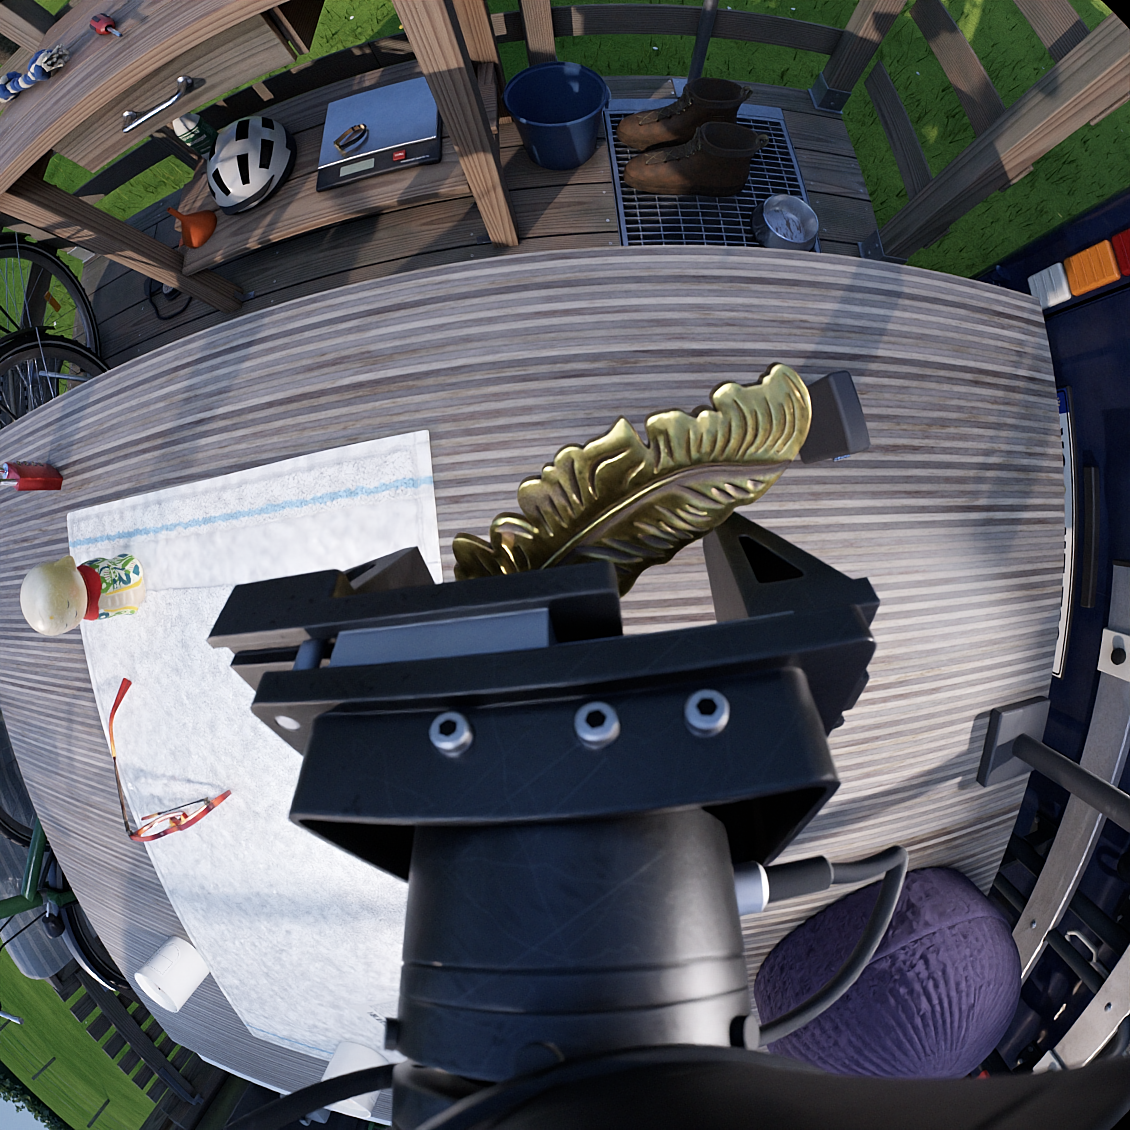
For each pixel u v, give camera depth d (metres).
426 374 0.255
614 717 0.064
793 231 0.923
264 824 0.298
